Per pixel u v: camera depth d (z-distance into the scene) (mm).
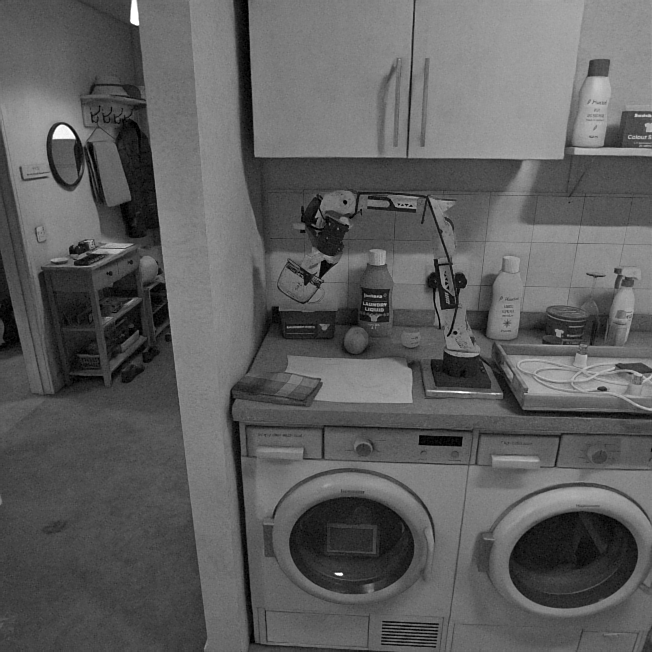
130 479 2412
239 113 1337
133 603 1762
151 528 2109
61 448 2648
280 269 1757
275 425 1322
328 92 1275
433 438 1297
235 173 1312
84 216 3551
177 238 1083
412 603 1503
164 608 1745
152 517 2170
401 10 1202
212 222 1118
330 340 1664
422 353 1566
